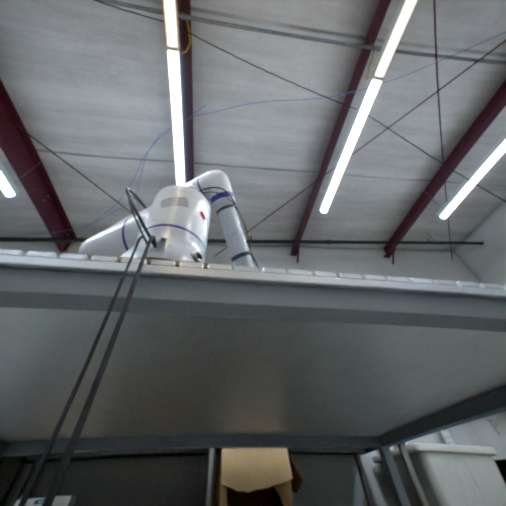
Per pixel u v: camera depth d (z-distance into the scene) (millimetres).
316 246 3859
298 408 975
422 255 4087
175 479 1850
